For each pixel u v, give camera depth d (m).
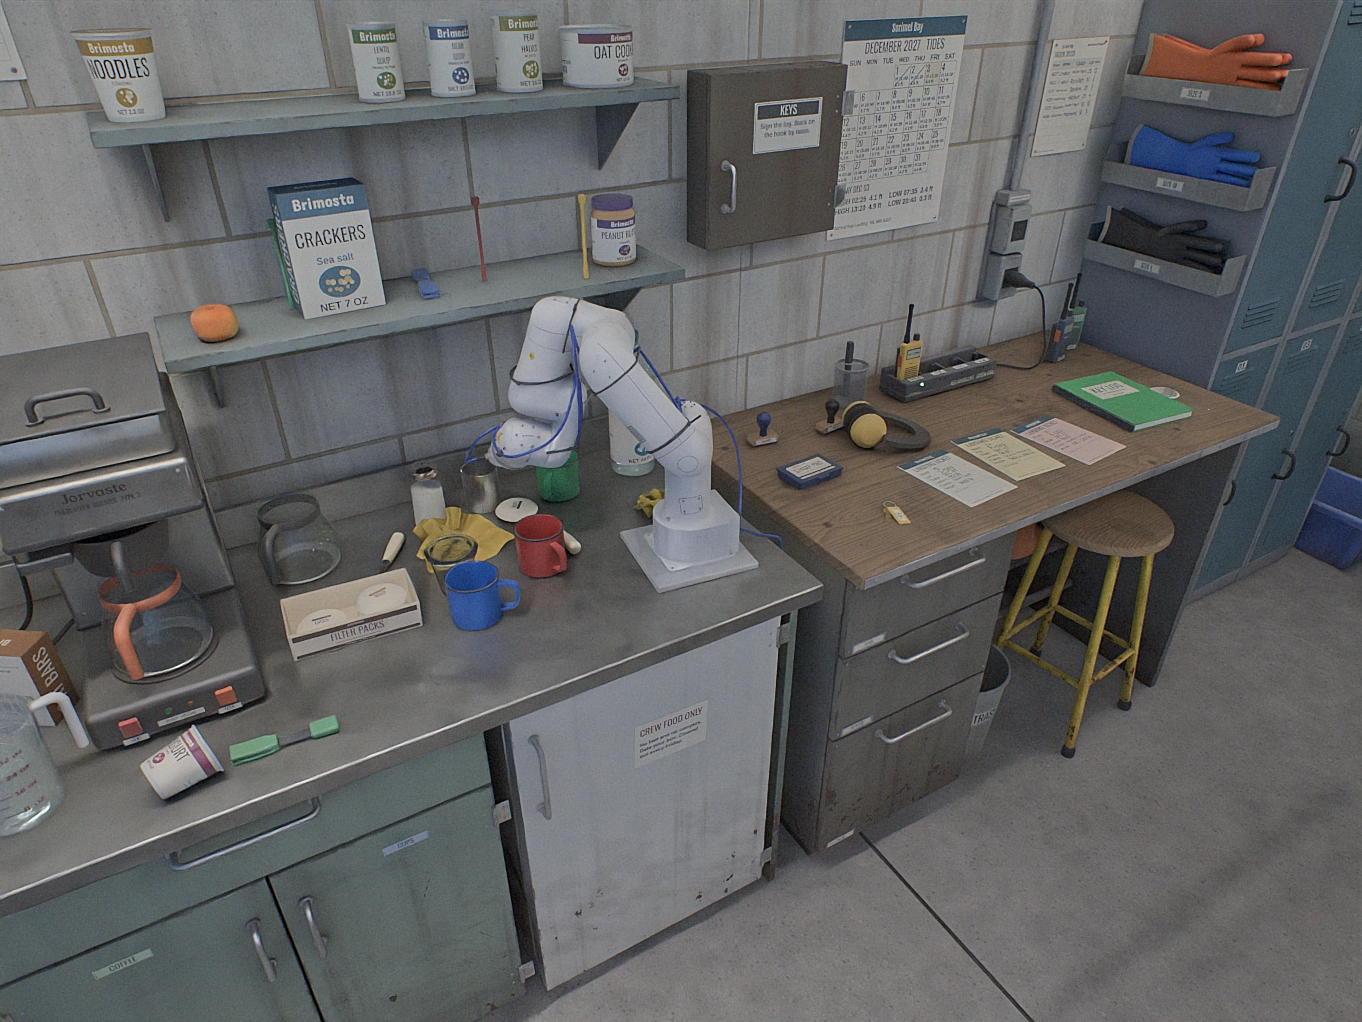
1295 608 2.902
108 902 1.170
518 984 1.716
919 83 1.966
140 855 1.112
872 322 2.234
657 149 1.733
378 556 1.630
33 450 1.052
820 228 1.909
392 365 1.666
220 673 1.264
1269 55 1.931
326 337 1.367
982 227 2.274
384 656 1.398
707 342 2.007
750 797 1.836
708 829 1.813
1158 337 2.394
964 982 1.856
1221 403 2.163
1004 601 2.940
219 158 1.378
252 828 1.231
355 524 1.722
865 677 1.776
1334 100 2.010
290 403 1.604
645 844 1.727
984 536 1.695
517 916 1.865
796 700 1.908
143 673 1.202
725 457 1.943
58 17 1.210
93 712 1.200
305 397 1.613
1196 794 2.265
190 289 1.440
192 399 1.518
